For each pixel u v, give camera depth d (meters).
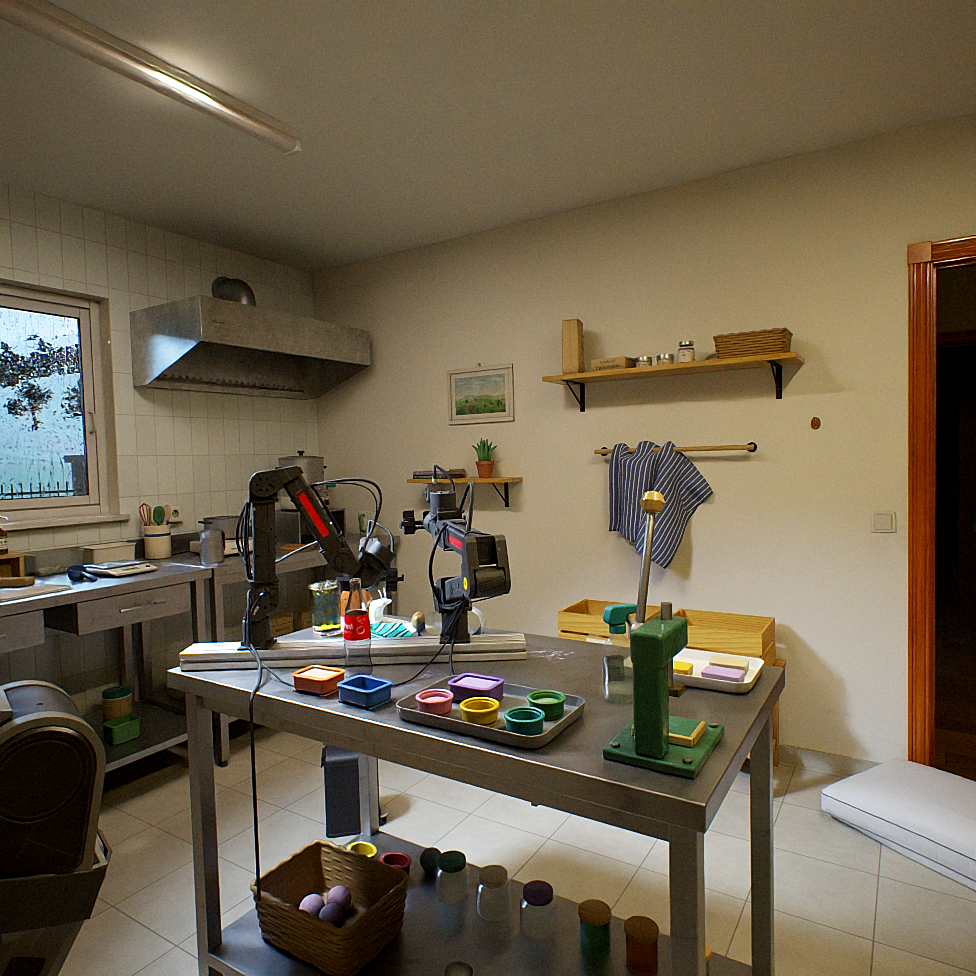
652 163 2.791
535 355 3.441
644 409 3.148
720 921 1.918
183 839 2.412
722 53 2.035
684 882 0.928
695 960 0.925
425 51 1.986
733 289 2.908
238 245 3.694
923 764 2.609
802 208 2.748
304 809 2.599
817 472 2.769
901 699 2.651
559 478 3.404
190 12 1.788
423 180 2.900
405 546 3.970
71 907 0.352
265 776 2.883
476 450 3.505
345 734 1.224
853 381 2.683
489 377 3.585
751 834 1.411
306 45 1.943
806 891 2.038
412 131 2.466
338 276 4.145
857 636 2.722
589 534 3.332
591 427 3.296
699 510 3.036
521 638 1.555
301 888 1.707
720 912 1.955
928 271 2.520
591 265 3.253
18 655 2.868
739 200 2.877
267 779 2.855
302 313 4.198
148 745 2.705
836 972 1.720
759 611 2.920
